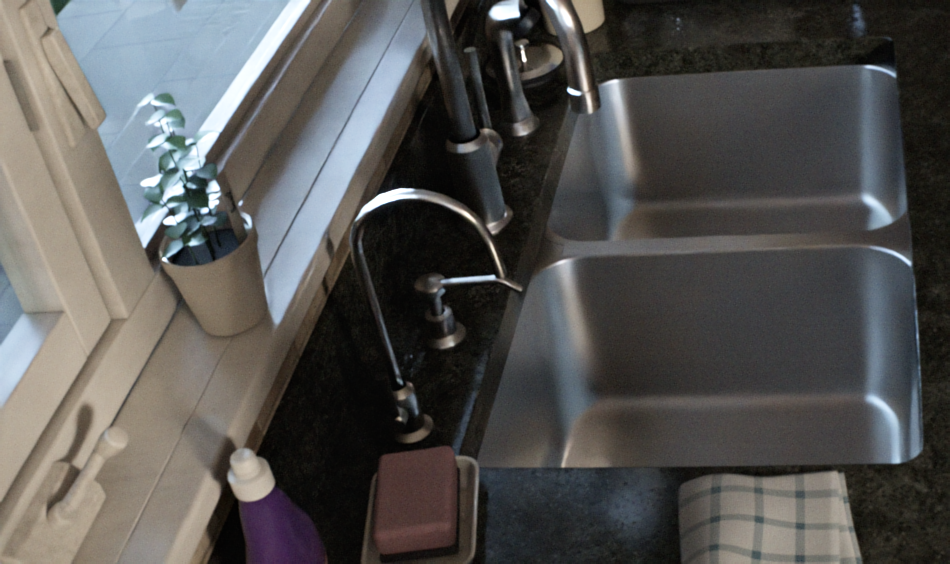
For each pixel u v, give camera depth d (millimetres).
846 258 1454
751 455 1523
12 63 954
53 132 998
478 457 1312
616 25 1870
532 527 1156
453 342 1371
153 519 967
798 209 1872
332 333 1285
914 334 1307
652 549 1109
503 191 1586
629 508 1151
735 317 1530
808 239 1467
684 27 1828
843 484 1117
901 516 1078
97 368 1052
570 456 1576
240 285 1101
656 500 1152
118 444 963
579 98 1256
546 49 1791
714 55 1780
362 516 1207
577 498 1173
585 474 1194
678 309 1540
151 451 1029
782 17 1800
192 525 963
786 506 1101
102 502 990
